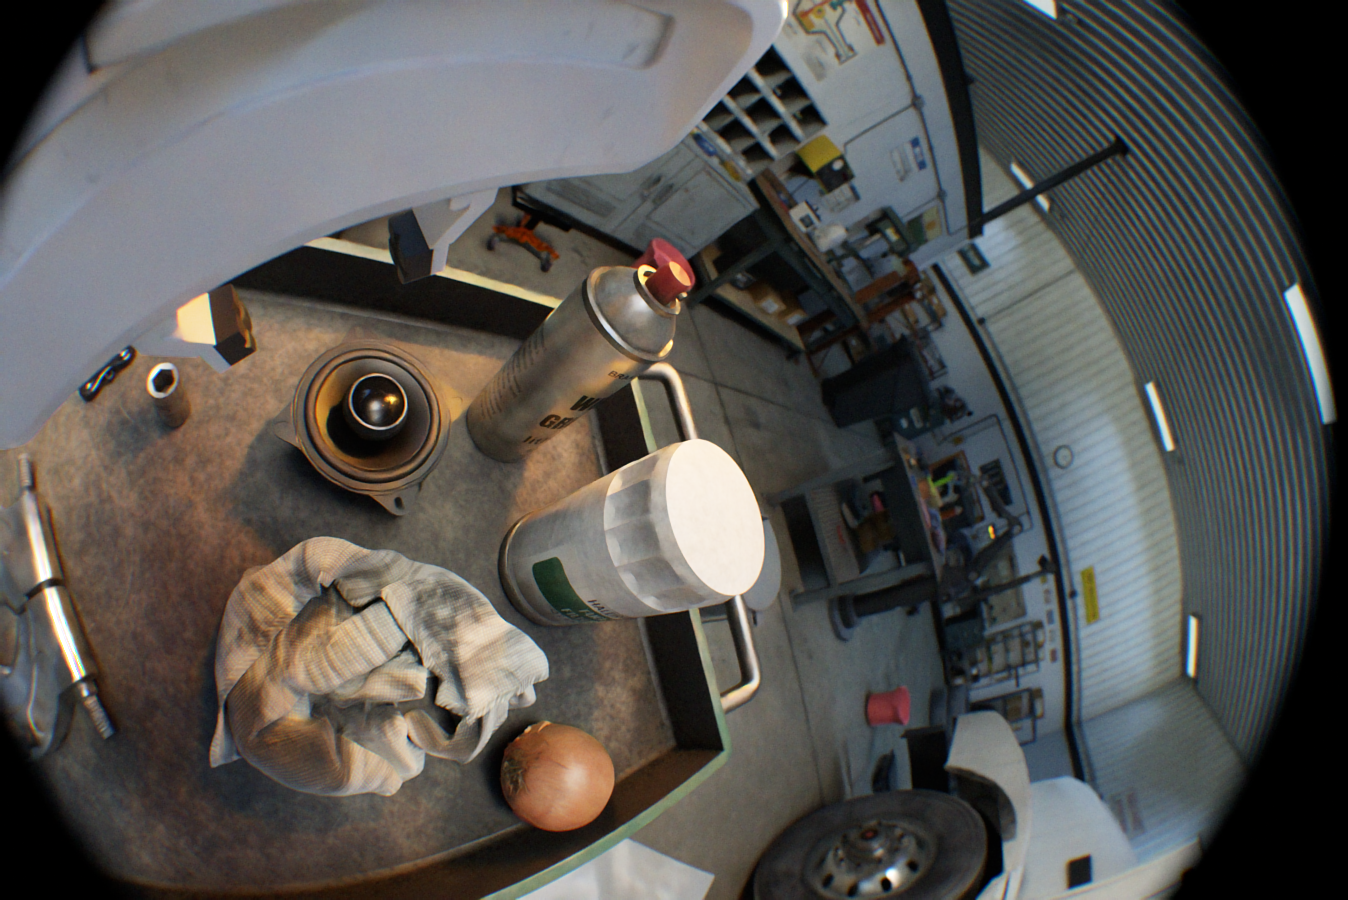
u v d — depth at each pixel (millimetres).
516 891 124
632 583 195
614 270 209
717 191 1909
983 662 5036
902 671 3401
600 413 406
